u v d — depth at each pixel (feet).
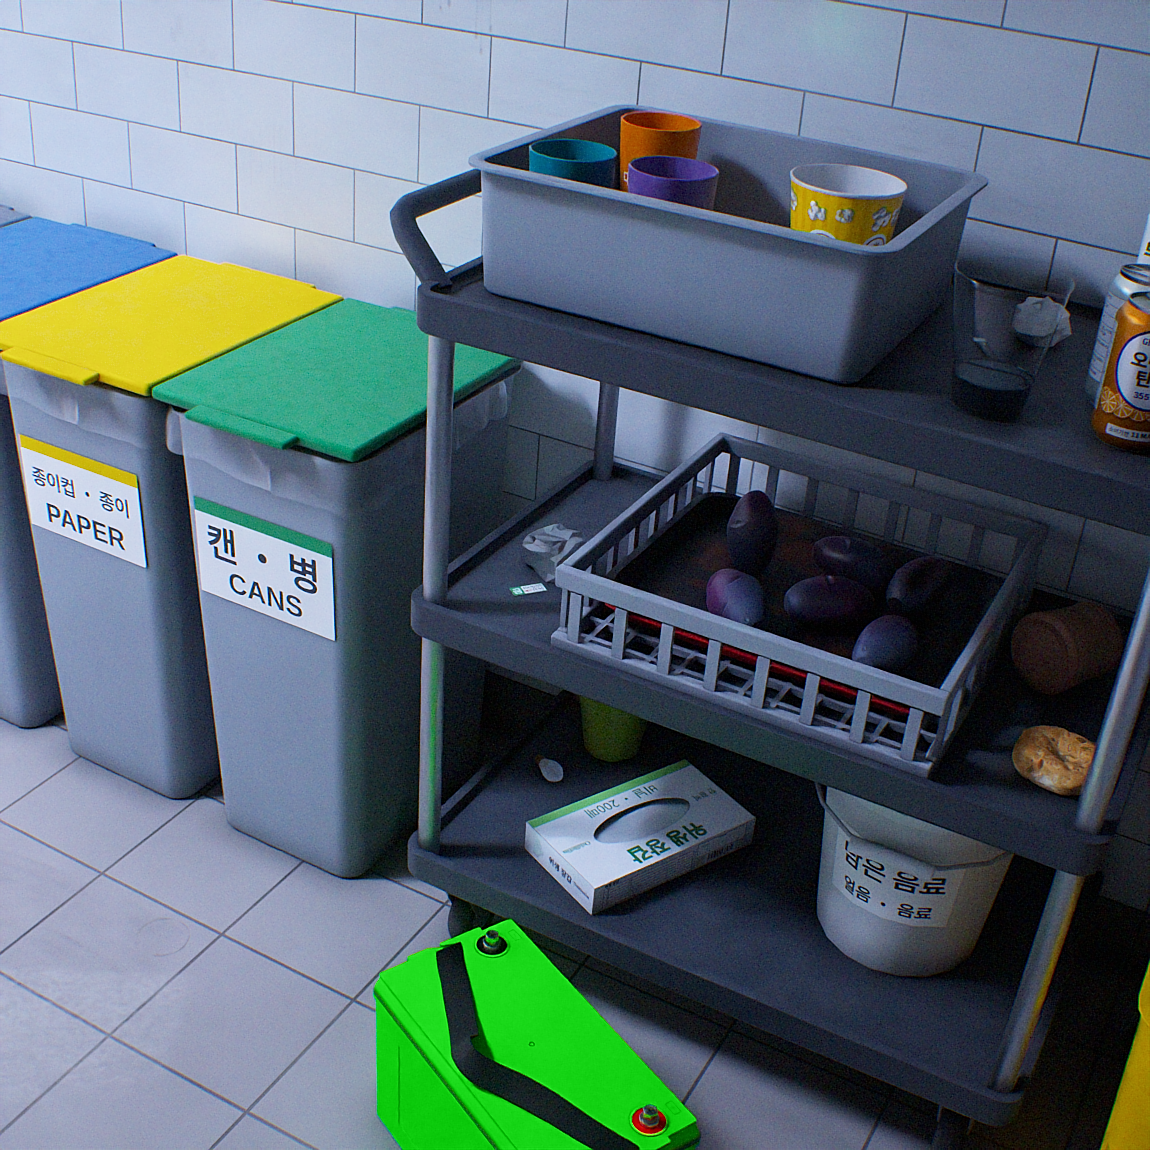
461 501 6.058
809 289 4.165
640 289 4.432
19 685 6.941
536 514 5.818
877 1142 5.324
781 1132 5.340
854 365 4.230
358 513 5.398
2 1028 5.484
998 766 4.610
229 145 6.643
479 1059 4.530
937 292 4.805
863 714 4.497
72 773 6.825
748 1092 5.494
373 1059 5.508
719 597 4.914
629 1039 5.685
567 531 5.454
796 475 5.958
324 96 6.285
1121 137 4.826
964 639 5.008
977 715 4.846
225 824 6.602
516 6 5.682
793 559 5.425
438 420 4.812
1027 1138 5.374
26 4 6.878
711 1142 5.282
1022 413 4.193
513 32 5.736
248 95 6.475
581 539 5.424
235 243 6.866
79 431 5.880
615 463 6.194
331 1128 5.218
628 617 4.800
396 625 5.909
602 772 6.272
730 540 5.210
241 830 6.542
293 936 6.034
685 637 4.999
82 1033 5.499
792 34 5.215
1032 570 5.344
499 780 6.177
